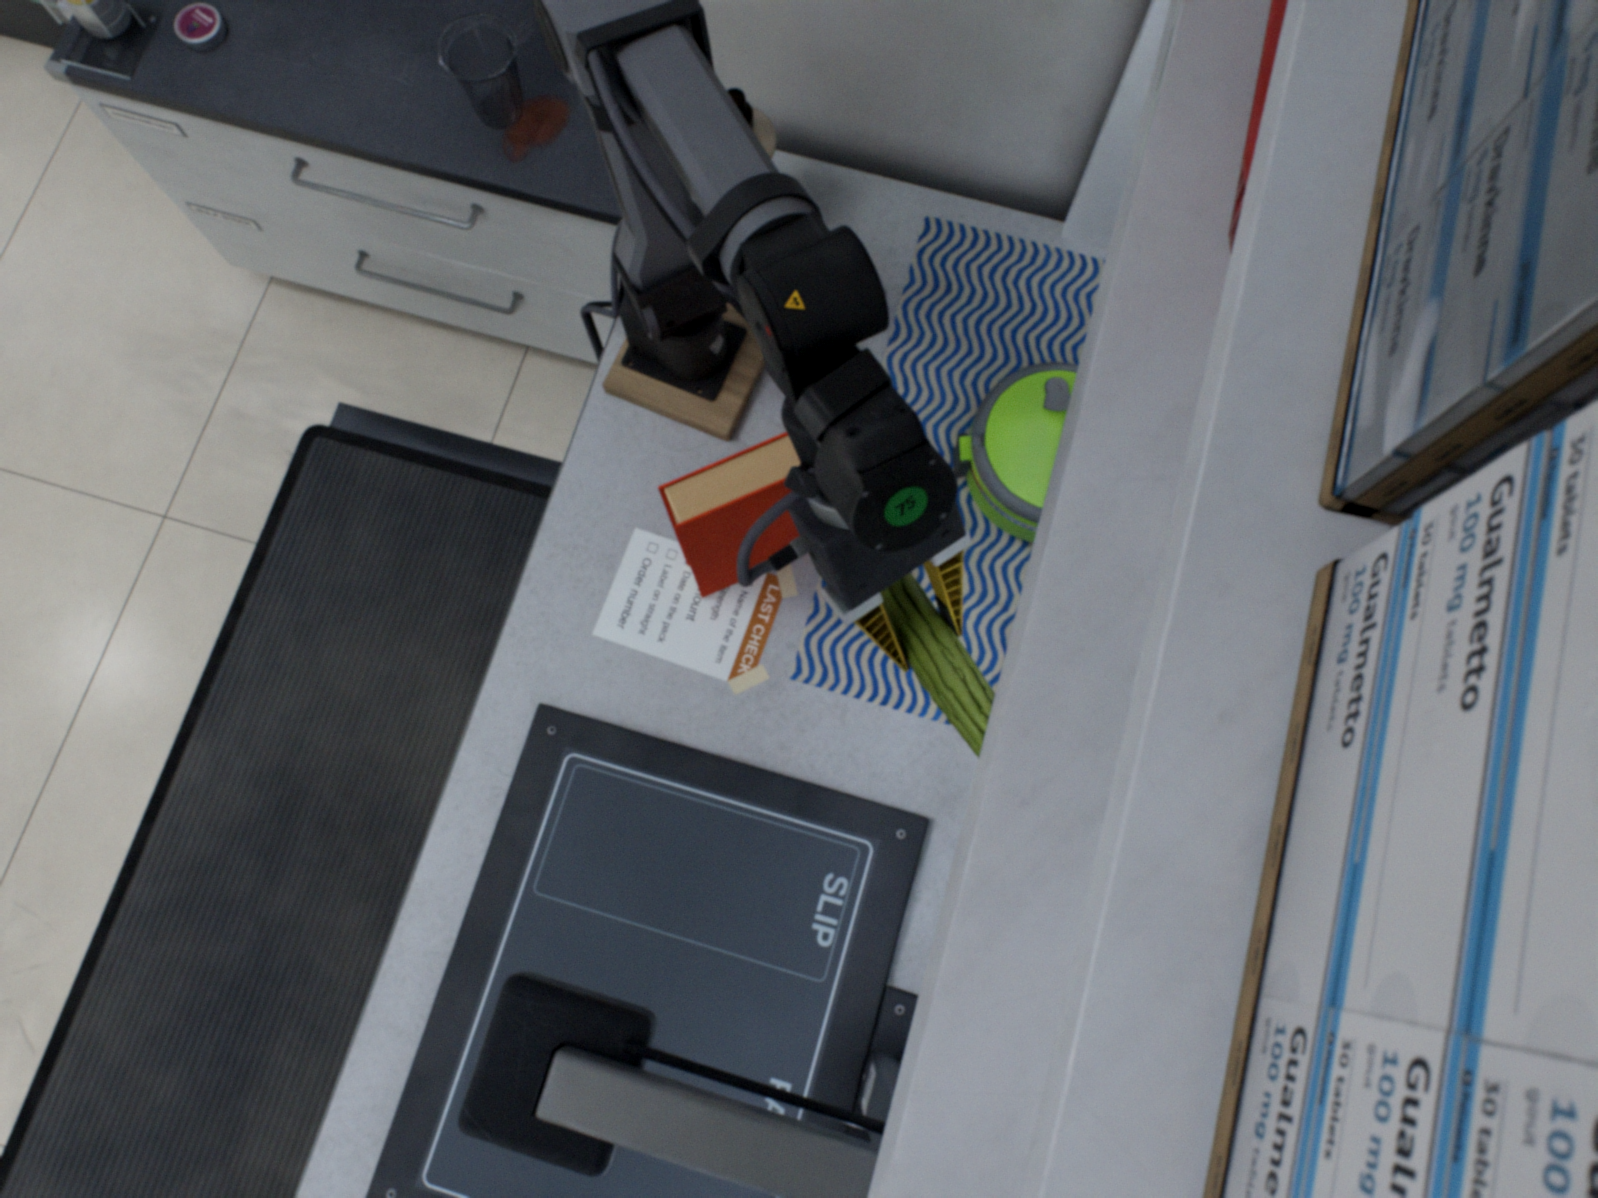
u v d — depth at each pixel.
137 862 1.901
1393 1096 0.191
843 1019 0.952
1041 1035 0.507
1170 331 0.591
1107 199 1.065
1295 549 0.291
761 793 0.998
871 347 1.114
